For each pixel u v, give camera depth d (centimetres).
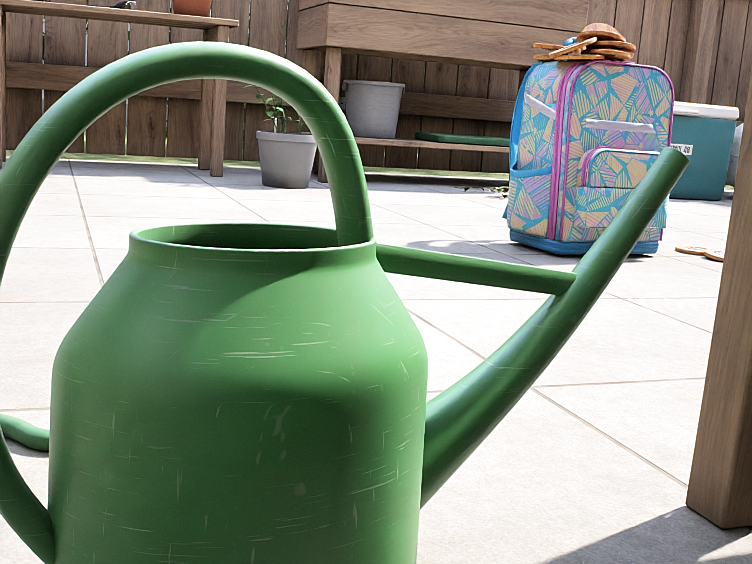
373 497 45.8
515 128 198.8
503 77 372.3
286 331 42.2
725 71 410.5
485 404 54.6
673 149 59.2
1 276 40.4
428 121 364.9
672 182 59.0
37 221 176.5
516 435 78.0
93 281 126.3
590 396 90.6
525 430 79.4
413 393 47.4
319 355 42.7
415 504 50.0
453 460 53.8
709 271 177.3
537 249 189.2
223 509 41.6
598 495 66.6
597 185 175.3
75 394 41.5
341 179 47.5
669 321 128.5
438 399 54.9
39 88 308.0
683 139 346.3
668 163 58.9
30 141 39.8
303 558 43.7
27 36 306.7
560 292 57.2
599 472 71.0
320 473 43.2
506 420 81.7
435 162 369.8
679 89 403.9
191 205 219.0
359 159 47.5
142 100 324.5
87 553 42.3
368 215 48.4
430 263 51.9
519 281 55.3
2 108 295.0
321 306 43.4
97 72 41.0
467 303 130.5
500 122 376.3
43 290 118.5
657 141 185.7
